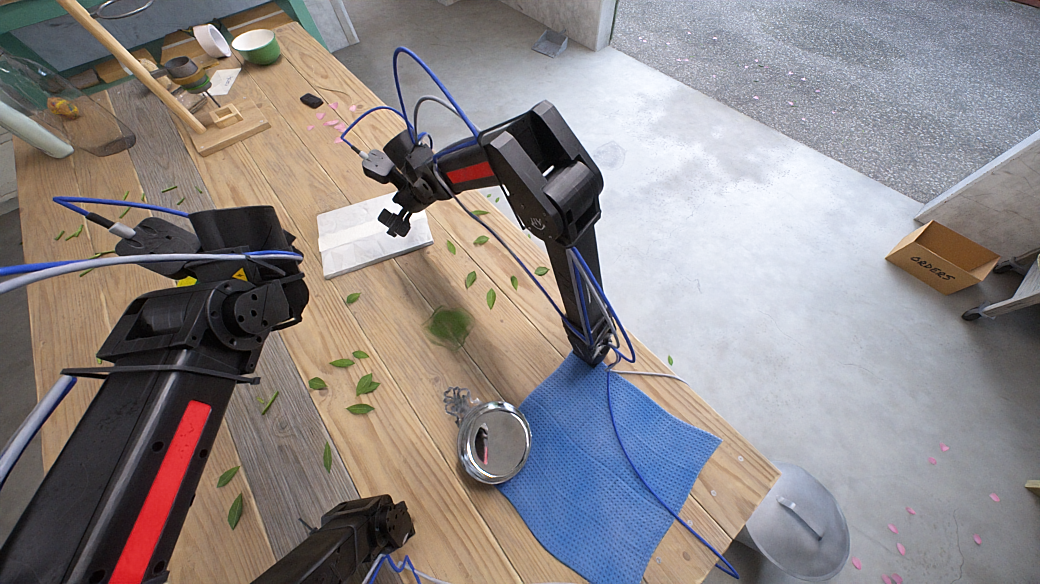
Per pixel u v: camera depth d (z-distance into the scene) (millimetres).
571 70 2683
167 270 303
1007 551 1163
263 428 595
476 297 705
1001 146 2088
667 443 556
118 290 750
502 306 692
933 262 1590
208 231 276
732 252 1794
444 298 707
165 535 188
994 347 1498
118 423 191
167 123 1044
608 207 1980
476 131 301
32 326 714
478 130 302
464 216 814
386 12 3293
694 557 485
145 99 1113
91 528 162
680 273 1744
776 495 997
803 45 2718
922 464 1295
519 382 616
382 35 3077
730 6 3076
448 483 542
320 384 627
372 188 872
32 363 1646
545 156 342
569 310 494
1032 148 1420
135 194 896
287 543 513
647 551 489
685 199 1985
